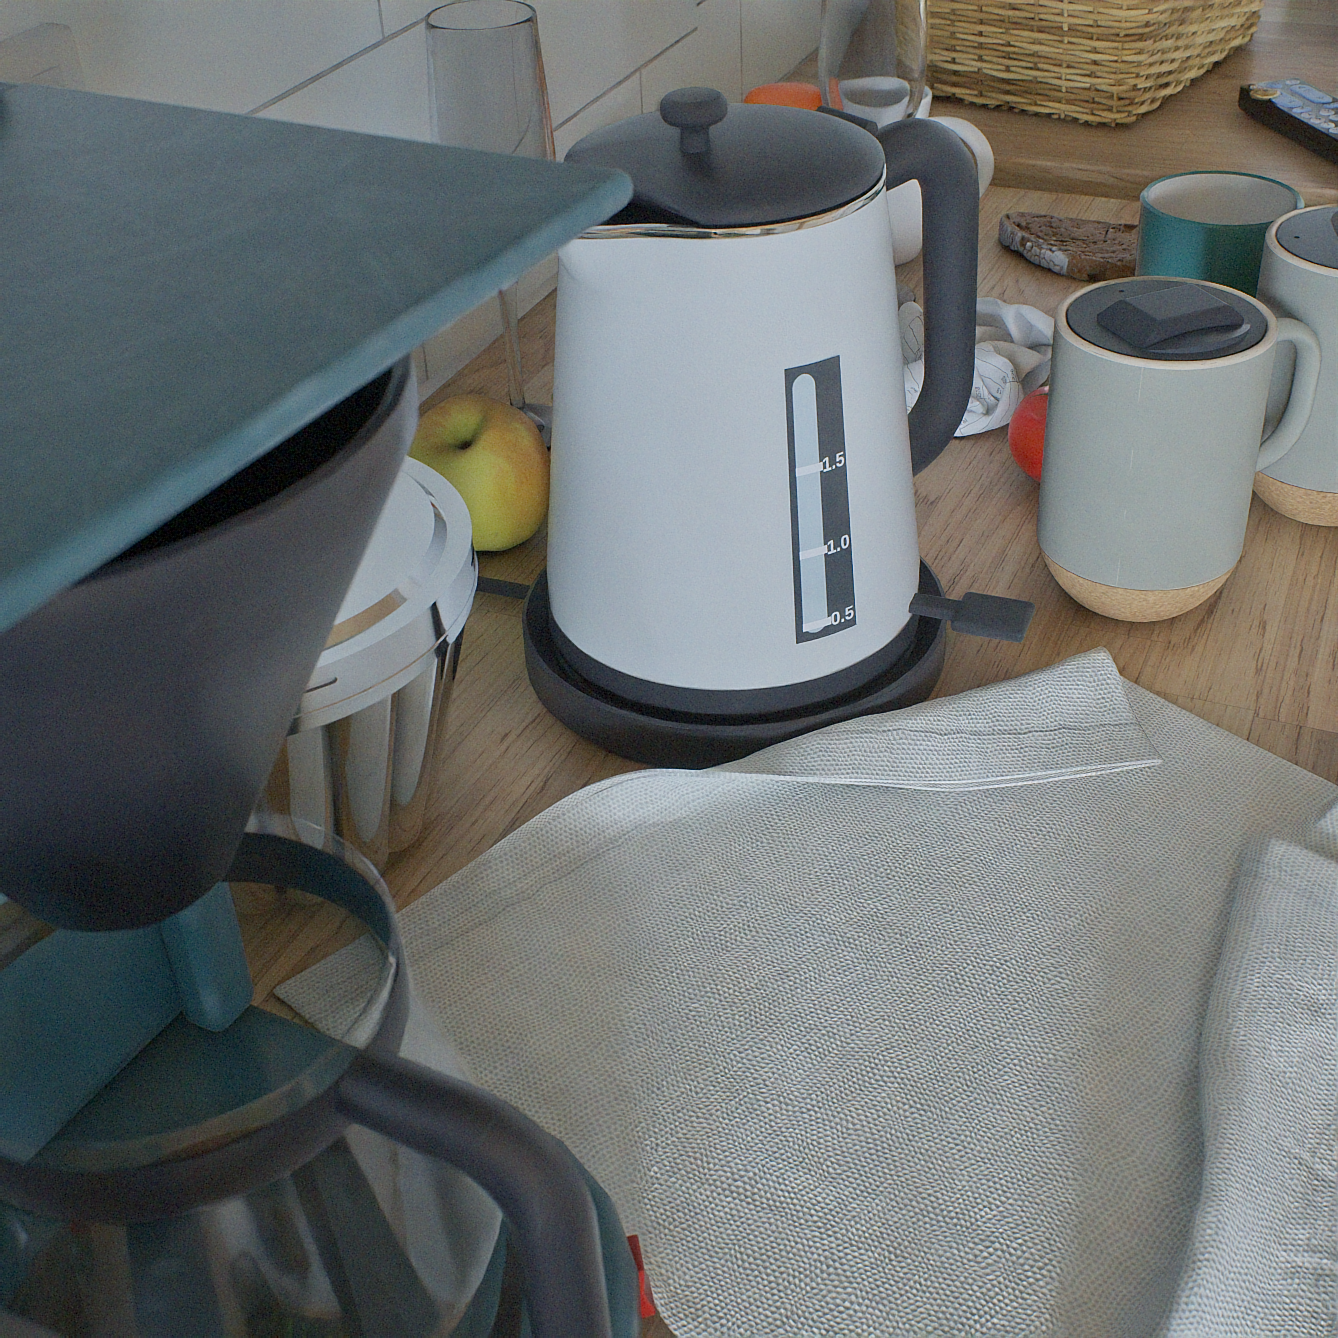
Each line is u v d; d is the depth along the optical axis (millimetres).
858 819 682
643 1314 495
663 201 628
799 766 681
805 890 650
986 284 1094
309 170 345
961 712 715
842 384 656
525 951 630
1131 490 732
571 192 330
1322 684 745
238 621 284
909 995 605
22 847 317
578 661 734
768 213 614
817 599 688
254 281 301
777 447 655
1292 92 1305
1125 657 766
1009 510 871
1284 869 629
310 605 302
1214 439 718
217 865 357
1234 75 1404
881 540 699
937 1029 592
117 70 727
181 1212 361
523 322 1075
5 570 228
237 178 343
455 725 746
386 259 307
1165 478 725
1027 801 686
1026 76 1327
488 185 335
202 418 260
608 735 720
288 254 311
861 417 668
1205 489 730
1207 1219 501
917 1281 513
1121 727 718
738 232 616
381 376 340
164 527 380
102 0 711
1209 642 773
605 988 614
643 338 641
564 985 616
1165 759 704
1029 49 1309
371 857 651
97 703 280
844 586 692
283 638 302
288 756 588
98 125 373
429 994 615
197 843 340
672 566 680
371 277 301
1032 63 1319
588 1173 505
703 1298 511
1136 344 713
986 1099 567
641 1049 590
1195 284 759
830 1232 528
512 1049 593
